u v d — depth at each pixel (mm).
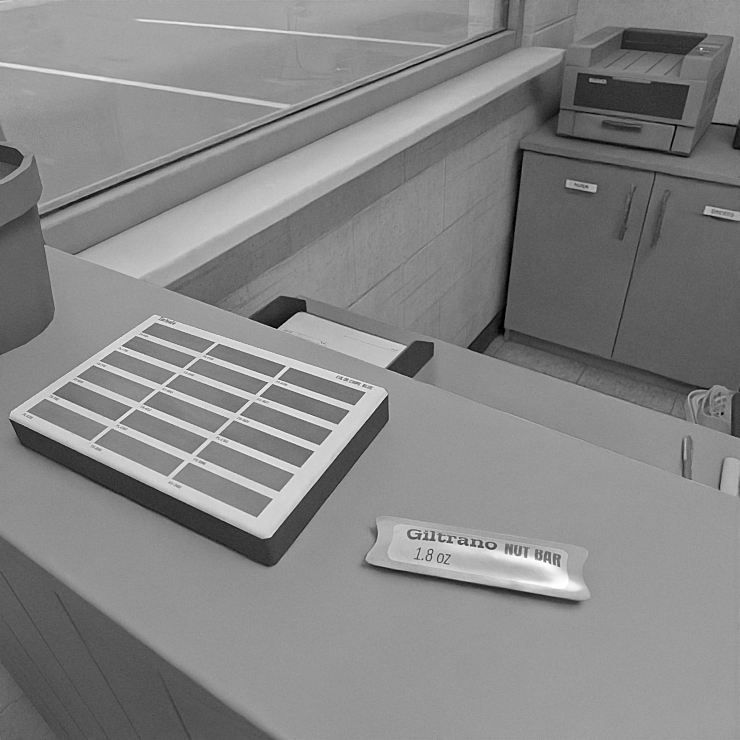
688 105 1661
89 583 320
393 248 1490
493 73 1561
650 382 2117
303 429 368
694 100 1647
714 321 1859
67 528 349
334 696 272
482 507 354
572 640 290
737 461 807
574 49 1741
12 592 499
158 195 901
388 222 1432
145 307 536
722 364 1914
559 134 1896
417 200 1517
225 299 1052
